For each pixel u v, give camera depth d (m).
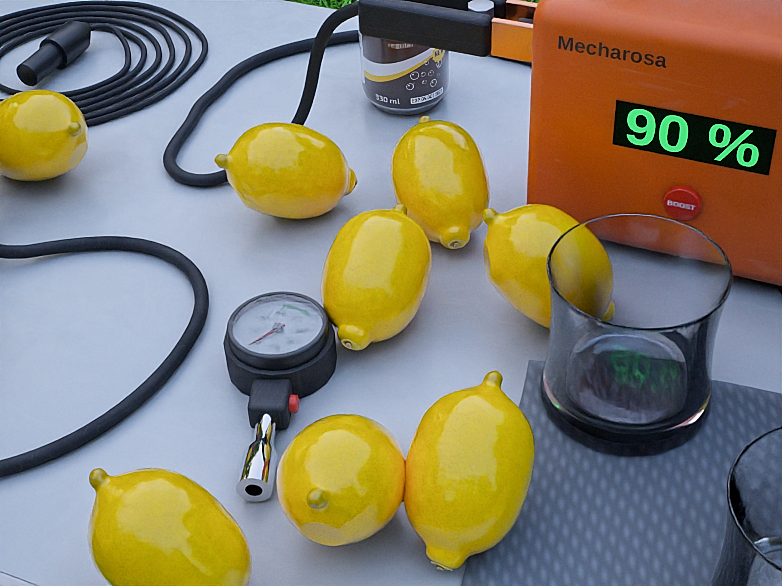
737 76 0.681
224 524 0.582
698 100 0.700
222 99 0.968
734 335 0.743
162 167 0.901
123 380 0.735
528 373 0.724
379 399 0.715
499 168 0.884
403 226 0.731
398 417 0.703
